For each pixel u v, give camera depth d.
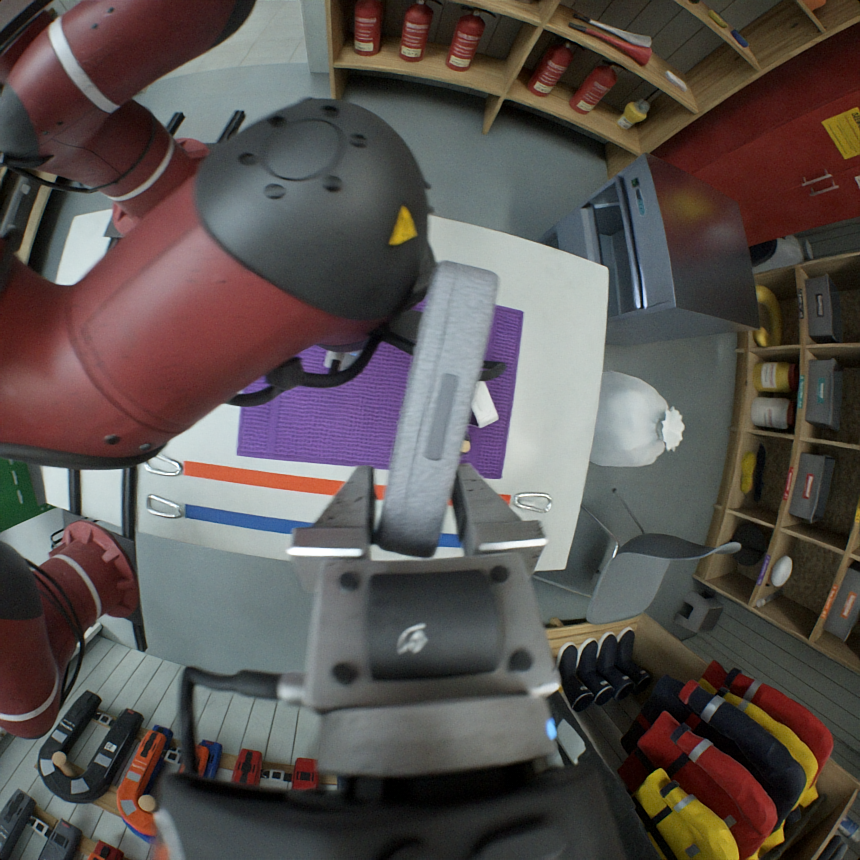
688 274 0.709
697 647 1.830
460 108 1.240
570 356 0.549
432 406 0.128
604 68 0.758
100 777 0.413
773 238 1.109
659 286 0.753
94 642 1.120
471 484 0.141
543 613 1.620
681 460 1.682
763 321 1.606
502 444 0.542
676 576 1.808
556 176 1.365
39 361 0.062
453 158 1.274
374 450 0.507
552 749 0.052
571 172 1.375
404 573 0.086
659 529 1.709
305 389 0.480
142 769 0.542
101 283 0.070
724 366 1.691
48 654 0.160
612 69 0.744
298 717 1.231
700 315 0.757
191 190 0.073
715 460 1.753
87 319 0.070
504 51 0.903
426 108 1.214
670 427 1.035
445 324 0.124
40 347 0.062
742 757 0.463
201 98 0.984
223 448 0.468
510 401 0.536
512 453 0.549
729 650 1.631
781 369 1.379
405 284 0.127
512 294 0.519
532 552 0.113
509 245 0.509
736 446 1.667
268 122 0.069
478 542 0.111
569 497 0.579
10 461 0.644
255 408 0.469
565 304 0.537
